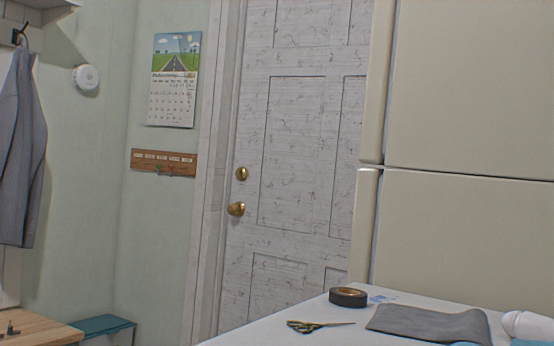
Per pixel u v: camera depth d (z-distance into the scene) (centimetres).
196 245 229.7
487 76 105.1
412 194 112.1
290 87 221.9
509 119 102.8
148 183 246.8
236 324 232.6
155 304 242.5
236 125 235.6
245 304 230.5
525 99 101.4
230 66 229.6
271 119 226.6
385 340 73.7
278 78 225.6
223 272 237.0
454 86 108.3
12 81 188.9
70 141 227.7
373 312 87.7
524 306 100.4
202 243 228.5
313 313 83.7
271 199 225.2
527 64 101.3
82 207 236.4
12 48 199.3
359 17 206.9
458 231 107.1
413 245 111.7
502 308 102.4
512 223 102.0
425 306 94.9
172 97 238.7
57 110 220.7
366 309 89.1
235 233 234.2
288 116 222.0
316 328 75.8
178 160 235.7
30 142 191.2
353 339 72.9
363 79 205.8
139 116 250.9
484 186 104.8
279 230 222.7
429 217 110.1
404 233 112.7
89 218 240.3
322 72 214.4
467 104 106.9
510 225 102.2
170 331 237.4
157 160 242.2
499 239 103.1
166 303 239.1
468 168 106.4
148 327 244.3
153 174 245.4
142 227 248.0
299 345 68.4
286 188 221.6
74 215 233.0
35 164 198.3
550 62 99.2
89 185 238.6
